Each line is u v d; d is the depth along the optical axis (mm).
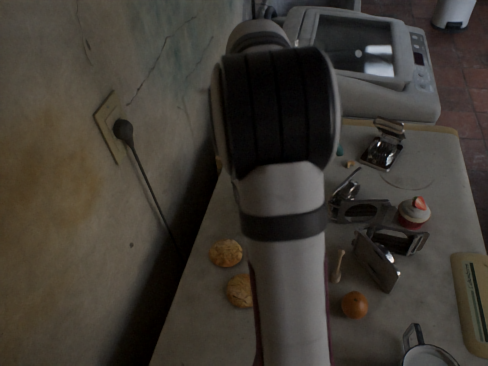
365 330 662
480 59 2869
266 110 174
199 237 829
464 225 799
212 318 699
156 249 903
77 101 558
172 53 864
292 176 188
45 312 543
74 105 553
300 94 174
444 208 833
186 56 947
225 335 675
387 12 3544
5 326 473
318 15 1362
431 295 698
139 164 724
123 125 644
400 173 914
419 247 746
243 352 652
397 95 1091
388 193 874
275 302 213
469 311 667
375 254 696
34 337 527
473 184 2027
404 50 1214
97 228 648
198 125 1095
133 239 782
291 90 174
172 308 719
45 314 544
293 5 2021
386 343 645
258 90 174
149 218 846
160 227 912
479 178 2053
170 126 900
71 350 615
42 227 517
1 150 437
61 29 509
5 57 428
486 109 2453
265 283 212
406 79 1100
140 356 885
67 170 554
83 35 554
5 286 466
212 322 694
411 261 749
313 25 1318
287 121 176
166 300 1007
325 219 207
